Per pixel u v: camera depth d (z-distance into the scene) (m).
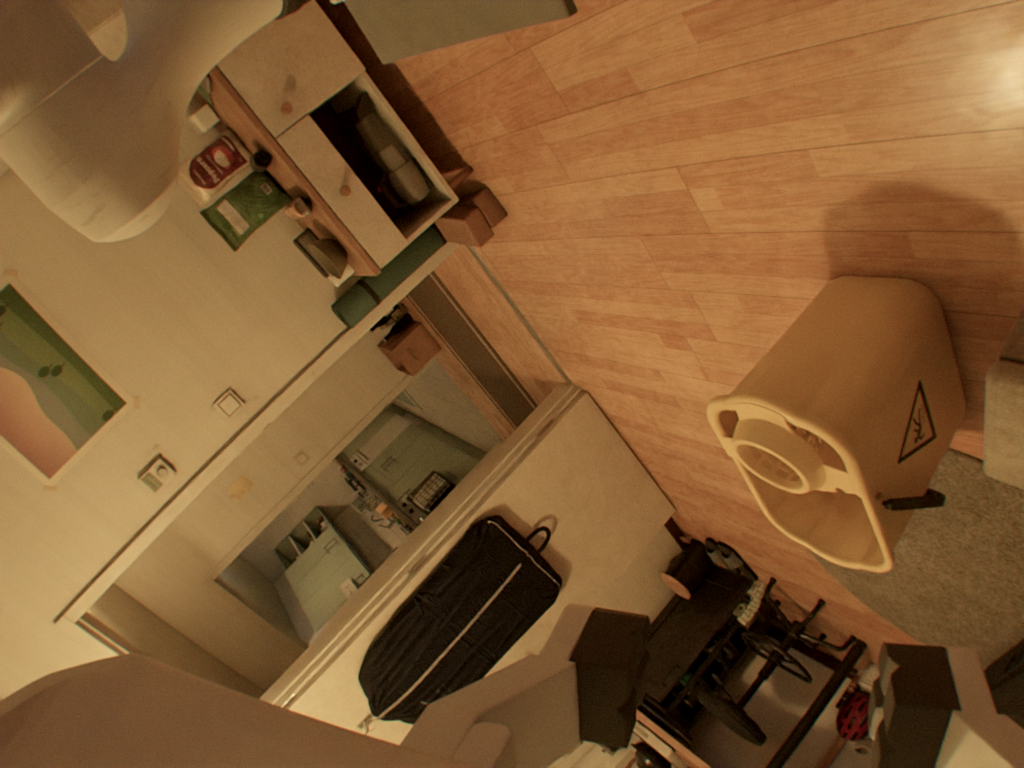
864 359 1.119
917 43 0.860
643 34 1.234
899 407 1.134
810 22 0.964
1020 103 0.808
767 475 1.247
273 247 2.221
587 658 0.101
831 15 0.928
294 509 7.314
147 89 0.431
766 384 1.174
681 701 3.324
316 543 6.709
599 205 1.808
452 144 2.125
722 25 1.090
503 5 0.529
